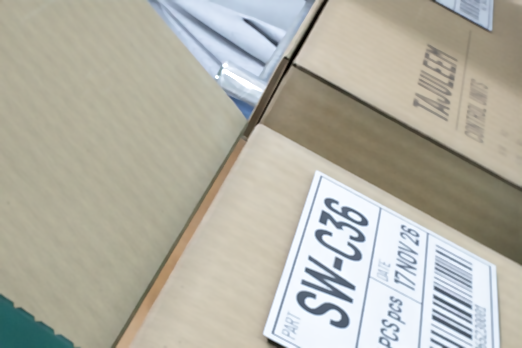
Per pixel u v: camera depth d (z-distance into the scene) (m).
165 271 0.392
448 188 0.482
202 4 4.248
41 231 0.237
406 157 0.480
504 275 0.355
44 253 0.234
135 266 0.259
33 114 0.262
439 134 0.482
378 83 0.498
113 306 0.242
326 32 0.521
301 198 0.334
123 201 0.272
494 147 0.499
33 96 0.267
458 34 0.609
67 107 0.277
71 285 0.234
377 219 0.342
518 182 0.479
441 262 0.337
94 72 0.299
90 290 0.239
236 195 0.316
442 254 0.342
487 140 0.502
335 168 0.364
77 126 0.275
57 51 0.290
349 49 0.516
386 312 0.295
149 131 0.304
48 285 0.228
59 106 0.274
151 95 0.319
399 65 0.529
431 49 0.569
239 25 4.168
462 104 0.525
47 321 0.221
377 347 0.278
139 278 0.257
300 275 0.291
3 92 0.258
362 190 0.359
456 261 0.343
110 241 0.256
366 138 0.481
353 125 0.479
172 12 4.317
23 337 0.118
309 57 0.487
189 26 4.285
